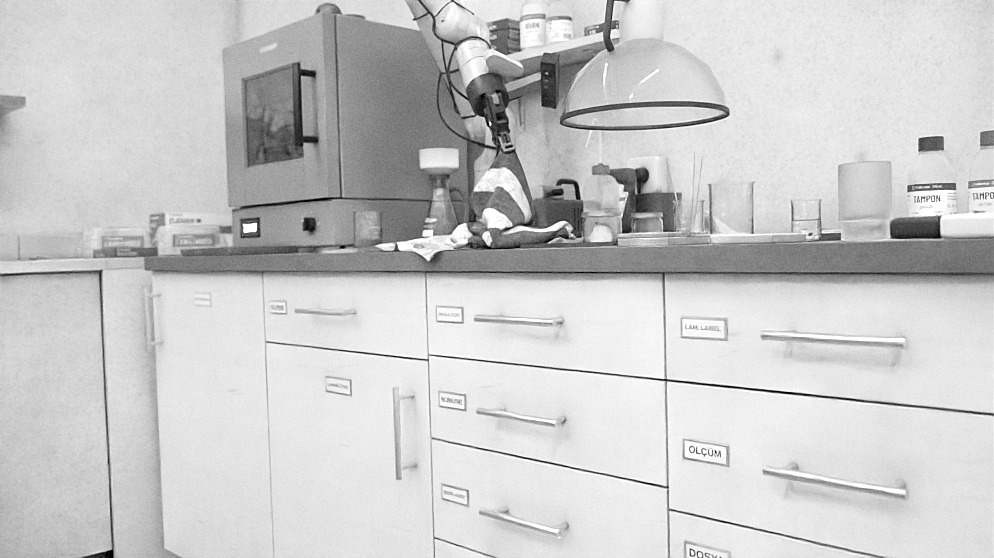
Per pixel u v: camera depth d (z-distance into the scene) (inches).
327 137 82.91
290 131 100.40
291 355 73.96
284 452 75.51
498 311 56.16
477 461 58.22
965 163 62.46
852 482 38.62
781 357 42.50
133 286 94.80
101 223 119.91
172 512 92.09
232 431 81.92
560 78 88.90
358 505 68.10
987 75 61.17
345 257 66.42
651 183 79.61
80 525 91.33
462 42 69.09
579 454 51.90
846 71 68.23
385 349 64.73
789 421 42.36
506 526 56.56
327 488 71.05
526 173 92.84
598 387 50.65
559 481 53.13
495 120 62.62
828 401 40.92
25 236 112.39
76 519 91.04
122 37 121.68
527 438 54.87
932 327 37.48
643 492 48.72
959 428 36.89
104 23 119.91
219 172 132.20
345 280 67.91
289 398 74.51
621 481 49.78
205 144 130.56
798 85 71.07
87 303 91.69
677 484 47.10
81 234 118.04
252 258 76.26
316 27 83.09
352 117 84.79
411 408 62.89
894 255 37.71
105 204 120.27
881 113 66.49
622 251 48.01
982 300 36.03
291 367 74.05
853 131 68.07
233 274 80.37
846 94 68.32
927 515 37.97
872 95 66.90
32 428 87.96
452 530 60.35
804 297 41.53
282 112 99.36
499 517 54.51
